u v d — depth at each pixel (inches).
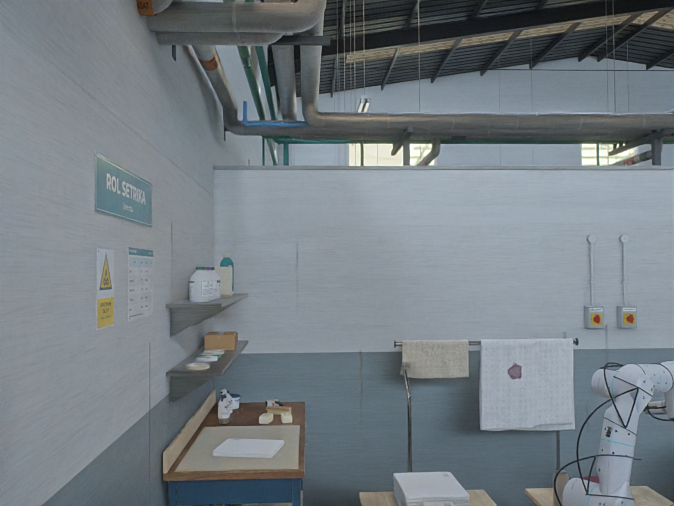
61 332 73.88
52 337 71.25
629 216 201.39
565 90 661.80
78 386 79.27
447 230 198.79
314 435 195.12
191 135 158.91
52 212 71.46
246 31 117.85
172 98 136.43
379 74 615.48
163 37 122.29
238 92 271.45
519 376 181.51
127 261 101.34
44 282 69.17
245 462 129.94
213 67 161.77
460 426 197.11
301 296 196.24
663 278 201.26
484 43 569.61
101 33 89.06
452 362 181.44
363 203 197.92
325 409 195.50
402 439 196.23
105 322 89.62
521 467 197.53
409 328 197.36
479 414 197.47
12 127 61.83
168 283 131.38
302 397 195.31
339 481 195.02
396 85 654.40
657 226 201.68
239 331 195.12
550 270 199.80
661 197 202.02
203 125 177.71
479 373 197.85
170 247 133.52
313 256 196.77
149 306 114.79
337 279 196.87
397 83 654.50
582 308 199.87
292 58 158.70
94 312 85.42
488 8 488.54
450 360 181.37
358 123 196.51
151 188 116.80
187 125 153.60
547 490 122.73
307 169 197.22
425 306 197.78
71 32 77.61
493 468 197.15
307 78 170.96
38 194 67.75
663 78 666.65
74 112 78.46
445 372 181.08
